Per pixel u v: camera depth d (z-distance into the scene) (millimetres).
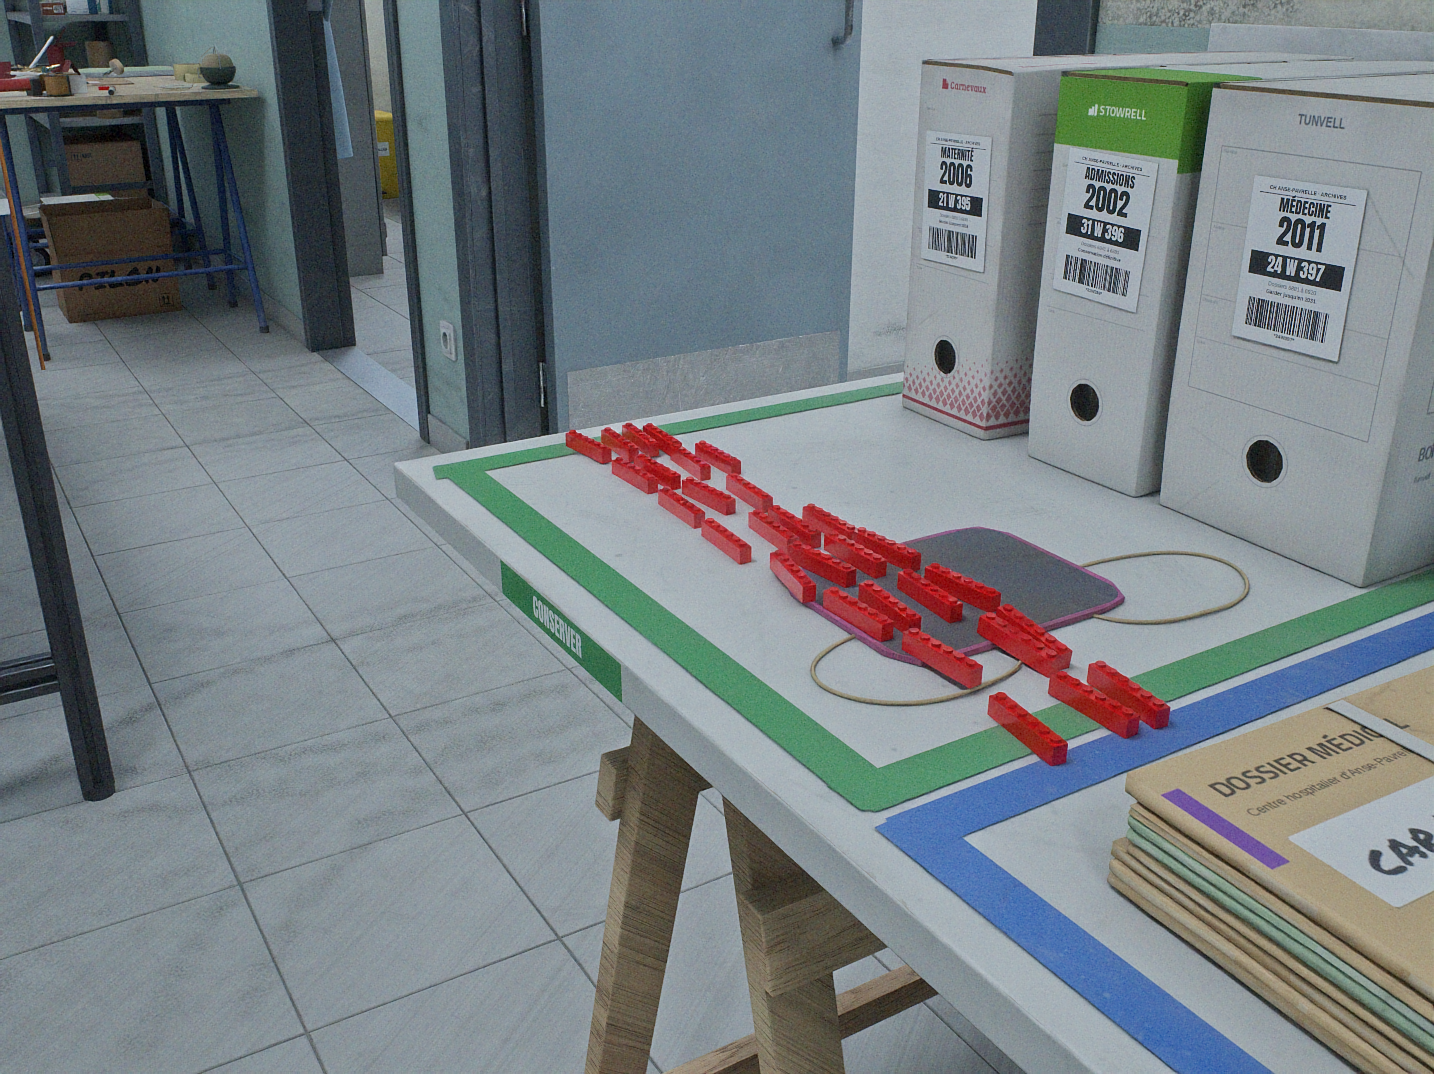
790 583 721
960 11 3401
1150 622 693
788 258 3128
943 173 943
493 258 2819
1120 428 858
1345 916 407
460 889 1682
